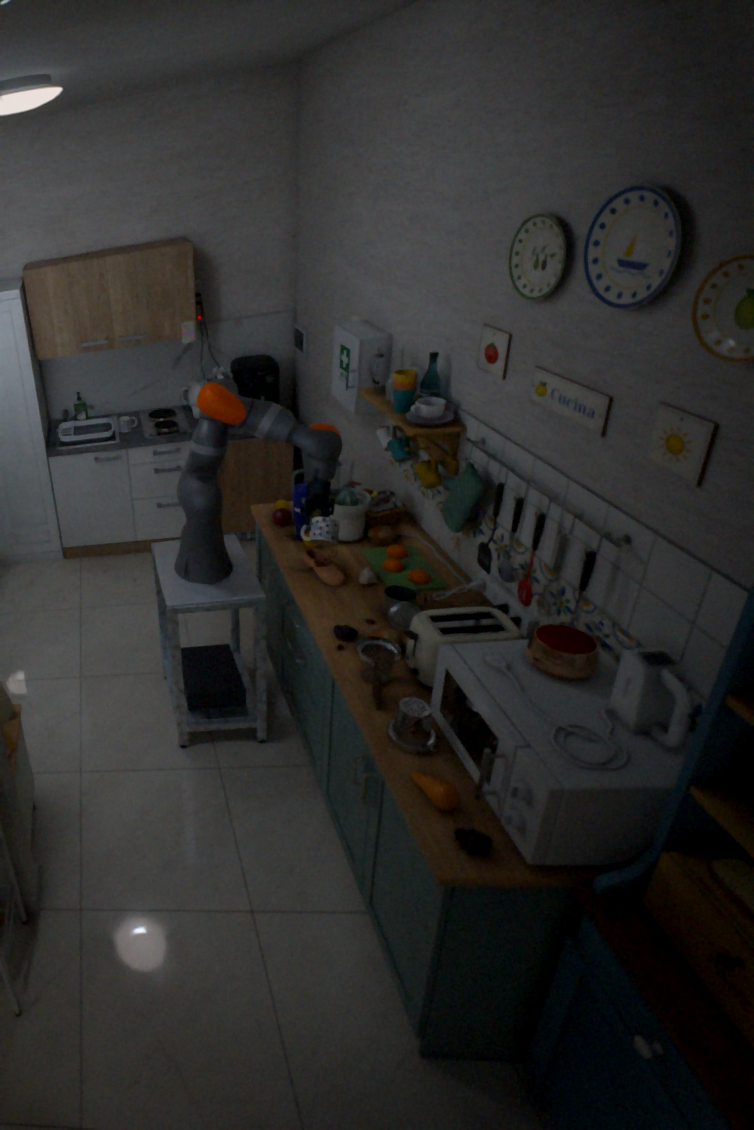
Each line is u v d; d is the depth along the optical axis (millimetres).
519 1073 1758
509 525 2073
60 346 4040
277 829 2489
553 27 1654
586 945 1380
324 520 2211
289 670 2772
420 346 2535
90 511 4266
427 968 1645
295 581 2510
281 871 2345
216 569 2626
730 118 1235
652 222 1422
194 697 2870
